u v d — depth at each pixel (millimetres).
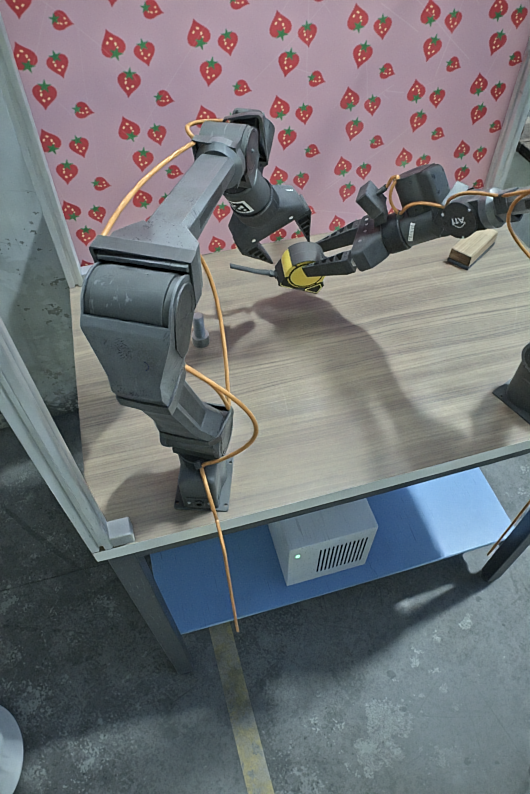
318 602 1538
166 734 1334
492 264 1122
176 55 847
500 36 956
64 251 1032
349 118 1006
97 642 1475
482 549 1627
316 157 1050
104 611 1528
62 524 1697
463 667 1421
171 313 433
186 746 1317
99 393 920
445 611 1515
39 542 1660
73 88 842
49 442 541
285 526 1204
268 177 1056
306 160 1050
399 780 1264
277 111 961
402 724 1341
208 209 533
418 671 1418
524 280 1090
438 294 1065
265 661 1442
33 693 1393
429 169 785
